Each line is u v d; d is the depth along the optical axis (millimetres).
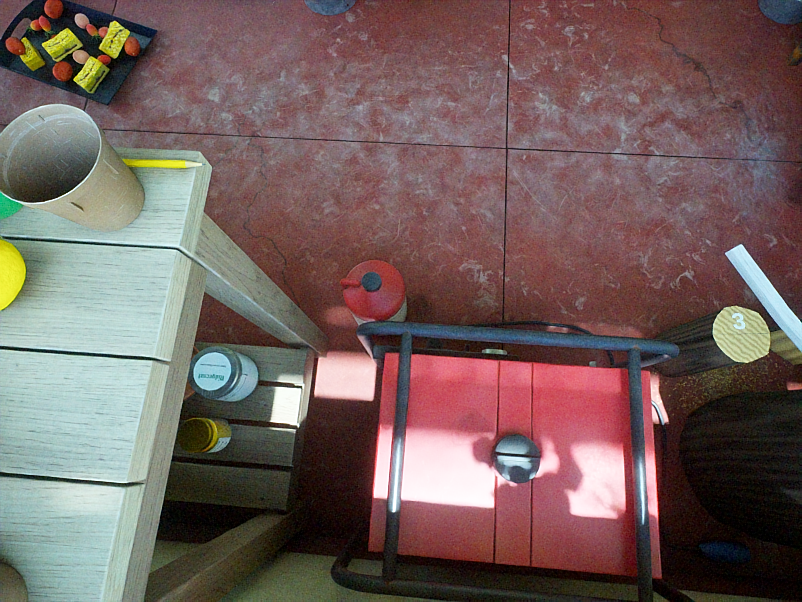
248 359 1044
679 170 1418
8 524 389
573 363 1278
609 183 1415
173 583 561
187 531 1142
